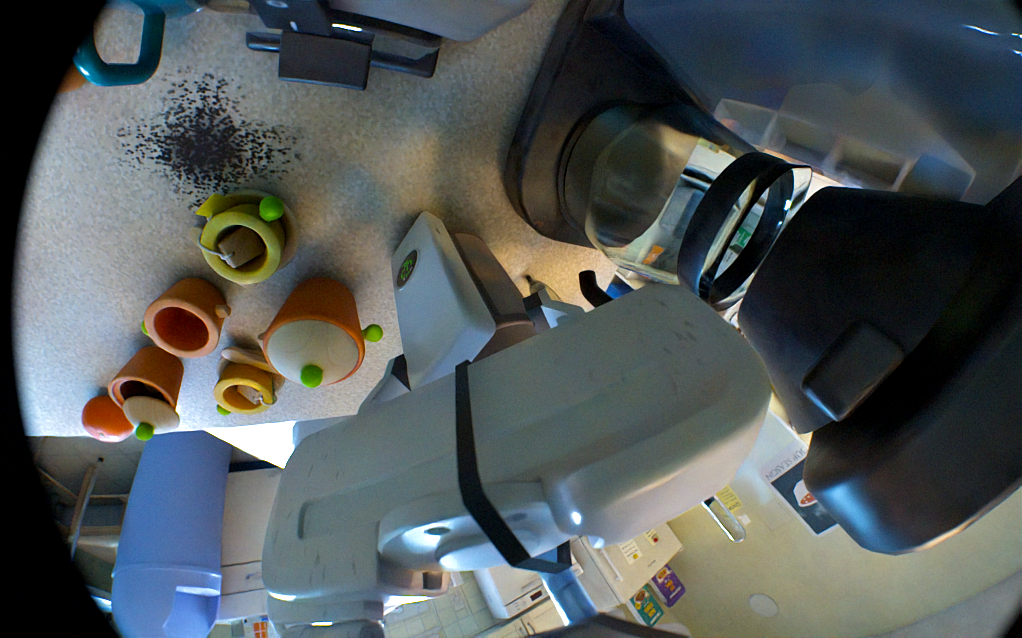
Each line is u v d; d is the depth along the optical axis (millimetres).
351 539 61
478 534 60
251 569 746
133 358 108
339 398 278
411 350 143
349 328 172
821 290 88
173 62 63
